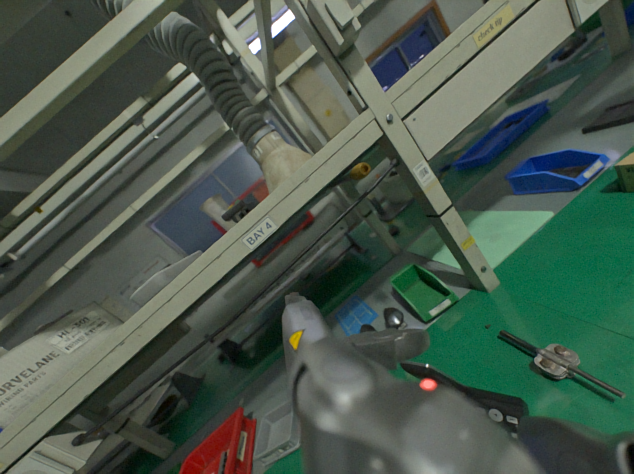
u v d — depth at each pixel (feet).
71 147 7.279
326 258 4.651
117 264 9.126
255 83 7.945
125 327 1.107
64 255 8.701
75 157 1.985
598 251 1.244
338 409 0.284
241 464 1.696
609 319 1.001
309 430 0.288
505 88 1.211
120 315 9.565
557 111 2.782
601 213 1.400
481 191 2.559
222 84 1.380
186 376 3.915
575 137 2.155
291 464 1.524
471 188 2.770
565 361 0.926
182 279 1.109
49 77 0.877
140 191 8.727
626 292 1.032
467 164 3.262
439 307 1.598
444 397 0.254
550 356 0.970
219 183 9.442
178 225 9.488
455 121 1.197
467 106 1.192
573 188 1.663
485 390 1.042
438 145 1.208
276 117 8.947
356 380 0.315
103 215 8.663
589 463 0.392
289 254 10.421
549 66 4.249
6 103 5.184
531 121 2.965
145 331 1.133
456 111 1.186
